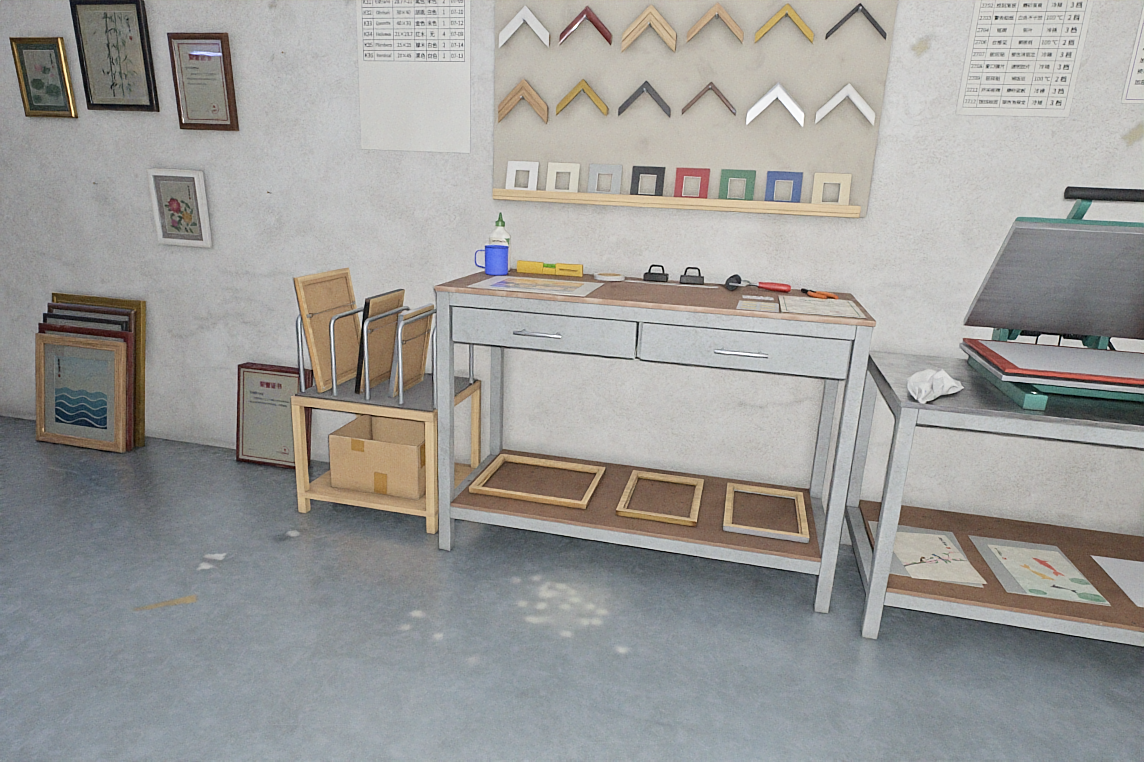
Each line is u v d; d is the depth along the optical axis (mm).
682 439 2603
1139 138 2050
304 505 2534
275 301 2859
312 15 2530
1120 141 2063
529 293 2040
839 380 2419
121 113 2809
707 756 1539
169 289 2964
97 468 2836
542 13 2335
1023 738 1630
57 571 2120
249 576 2137
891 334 2342
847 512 2406
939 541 2190
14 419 3322
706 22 2195
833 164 2245
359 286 2754
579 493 2396
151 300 2999
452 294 2101
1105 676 1855
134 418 3043
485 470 2499
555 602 2074
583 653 1856
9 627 1859
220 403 3049
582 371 2627
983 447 2364
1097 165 2091
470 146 2514
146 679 1694
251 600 2020
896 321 2329
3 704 1598
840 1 2129
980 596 1902
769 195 2292
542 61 2373
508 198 2427
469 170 2537
